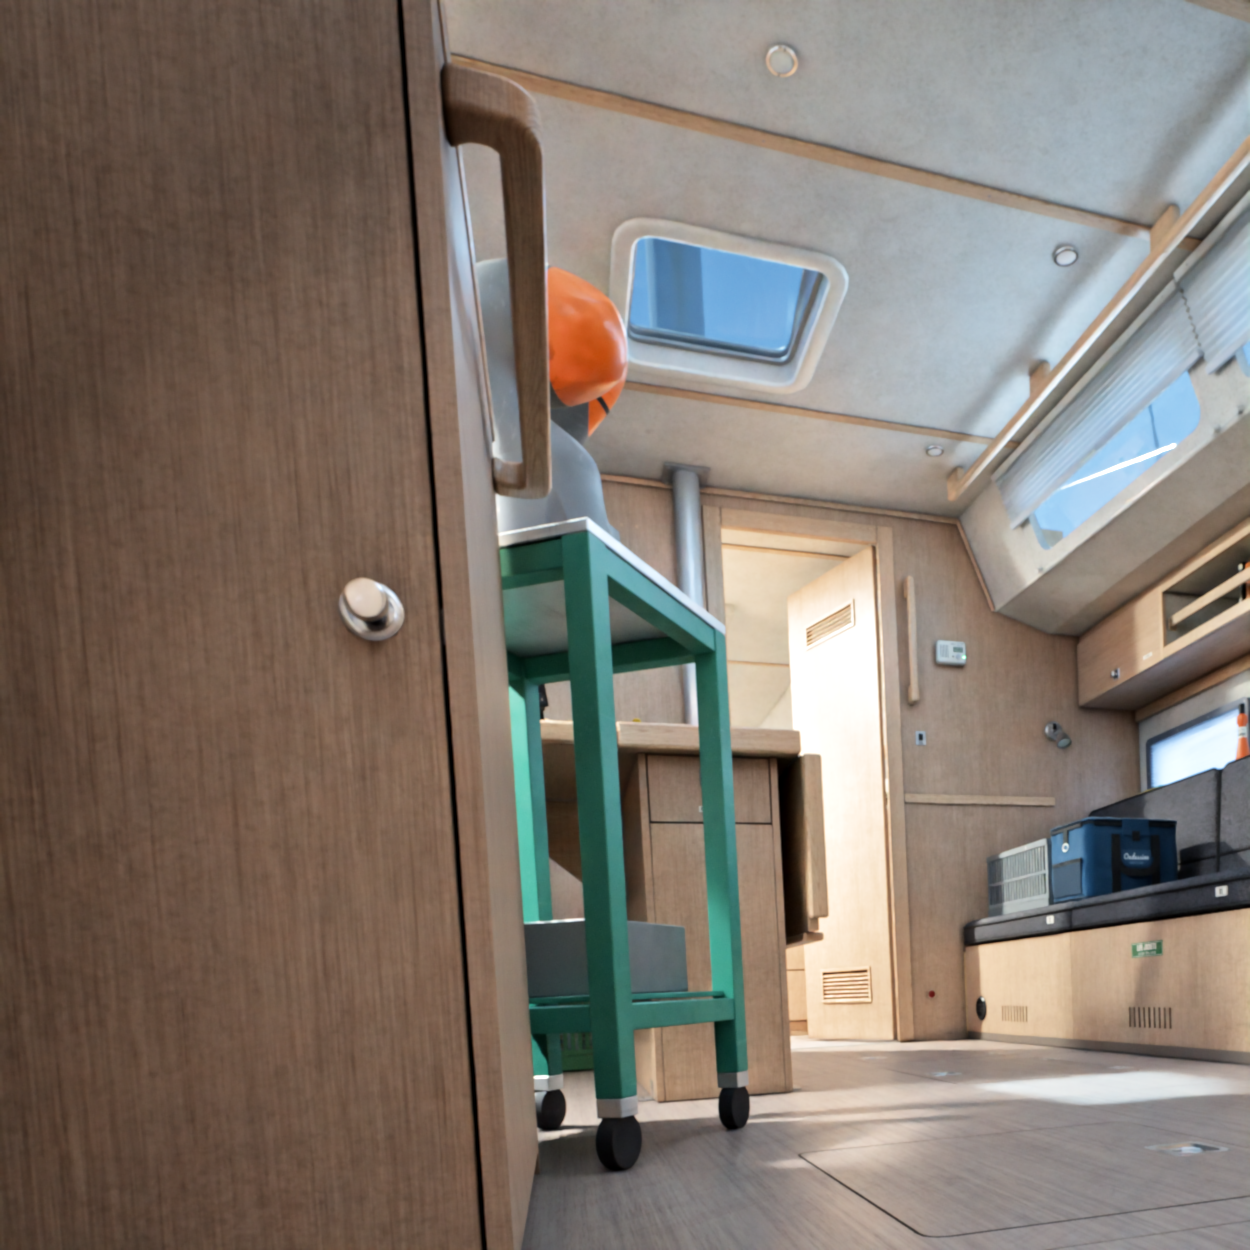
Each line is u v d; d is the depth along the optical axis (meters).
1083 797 3.961
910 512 3.662
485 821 0.634
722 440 3.139
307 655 0.595
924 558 3.700
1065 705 3.919
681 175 2.118
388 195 0.600
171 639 0.572
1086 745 3.957
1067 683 3.918
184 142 0.565
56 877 0.559
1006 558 3.595
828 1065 2.777
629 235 2.263
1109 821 3.085
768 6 1.763
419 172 0.605
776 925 2.045
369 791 0.609
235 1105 0.592
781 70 1.878
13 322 0.543
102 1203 0.572
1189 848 3.298
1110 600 3.566
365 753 0.608
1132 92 1.966
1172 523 3.010
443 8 0.677
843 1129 1.498
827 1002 4.064
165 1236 0.583
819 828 2.006
